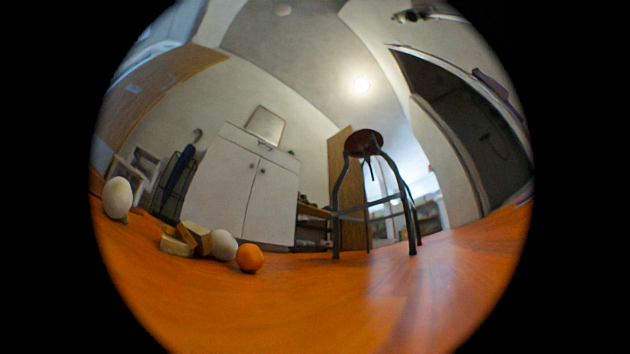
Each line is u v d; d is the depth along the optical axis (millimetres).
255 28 1052
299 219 1102
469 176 585
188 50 469
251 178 823
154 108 444
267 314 60
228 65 1300
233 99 1252
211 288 71
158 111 493
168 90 398
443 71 854
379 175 2589
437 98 1407
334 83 2260
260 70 1869
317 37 1360
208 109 971
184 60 463
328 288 140
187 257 123
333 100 2649
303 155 1852
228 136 778
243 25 915
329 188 1996
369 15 436
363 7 349
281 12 808
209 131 948
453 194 897
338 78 2143
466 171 602
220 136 732
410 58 997
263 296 94
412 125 1765
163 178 537
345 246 1394
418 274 114
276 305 79
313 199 1676
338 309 76
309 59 1797
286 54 1682
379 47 1016
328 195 1938
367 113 2852
